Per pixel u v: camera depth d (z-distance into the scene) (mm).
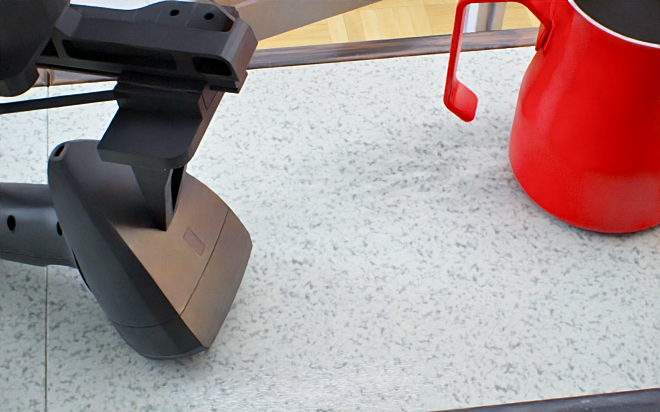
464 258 493
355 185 518
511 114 549
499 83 562
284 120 542
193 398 446
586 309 478
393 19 1727
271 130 538
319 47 575
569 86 457
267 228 500
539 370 459
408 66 568
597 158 466
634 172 467
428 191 517
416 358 461
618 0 499
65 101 355
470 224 505
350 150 531
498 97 556
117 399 445
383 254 493
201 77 351
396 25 1719
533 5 457
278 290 480
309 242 496
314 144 533
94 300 474
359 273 487
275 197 512
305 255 492
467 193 517
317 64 567
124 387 448
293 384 451
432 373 456
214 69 349
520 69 569
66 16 356
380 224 504
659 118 450
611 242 501
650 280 489
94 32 354
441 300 479
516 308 478
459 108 512
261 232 499
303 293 479
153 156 345
